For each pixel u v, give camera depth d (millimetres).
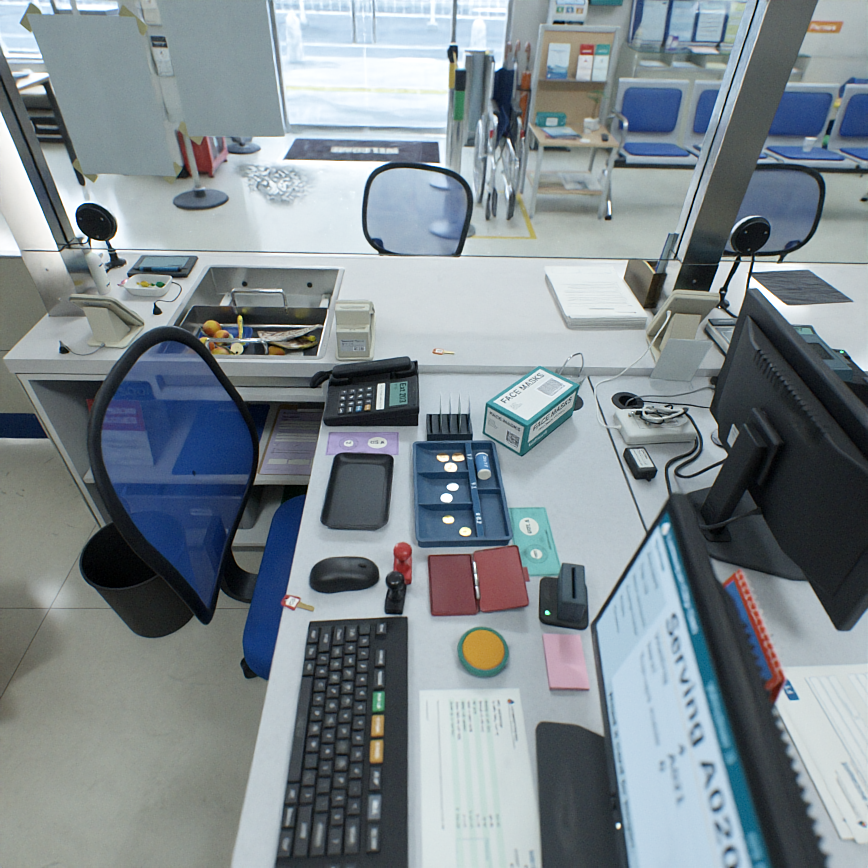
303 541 989
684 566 548
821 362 819
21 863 1262
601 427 1241
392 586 852
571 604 840
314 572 912
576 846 655
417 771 722
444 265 1781
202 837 1307
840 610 788
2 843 1288
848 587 768
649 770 554
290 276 1753
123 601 1503
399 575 861
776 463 868
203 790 1378
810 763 738
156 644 1654
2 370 2036
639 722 591
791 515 837
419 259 1809
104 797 1361
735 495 936
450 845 664
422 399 1299
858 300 1676
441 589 912
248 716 1510
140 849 1287
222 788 1382
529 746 748
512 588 900
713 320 1495
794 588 943
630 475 1132
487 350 1423
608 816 678
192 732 1476
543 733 747
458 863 651
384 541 993
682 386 1363
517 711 780
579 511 1057
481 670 802
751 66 1145
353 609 892
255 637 1168
